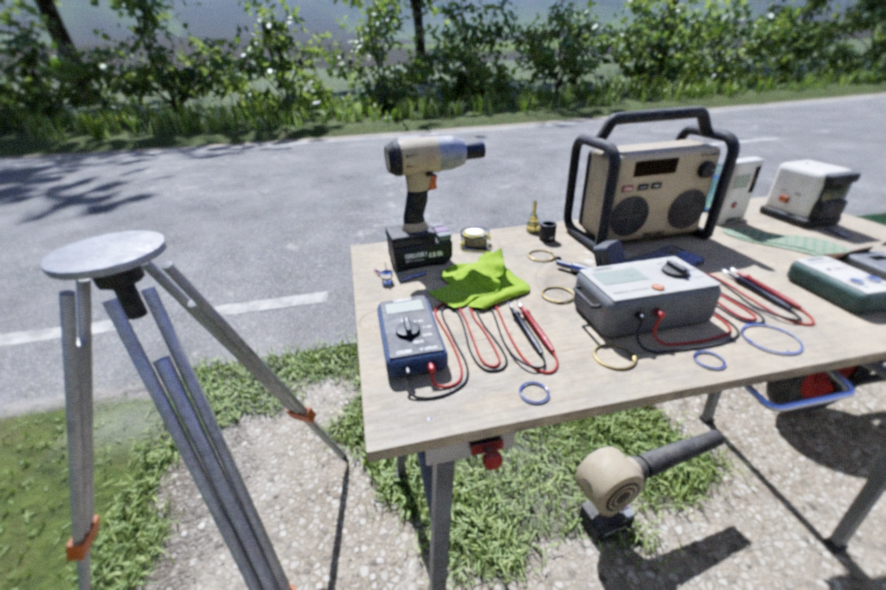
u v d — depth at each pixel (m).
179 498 1.319
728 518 1.210
